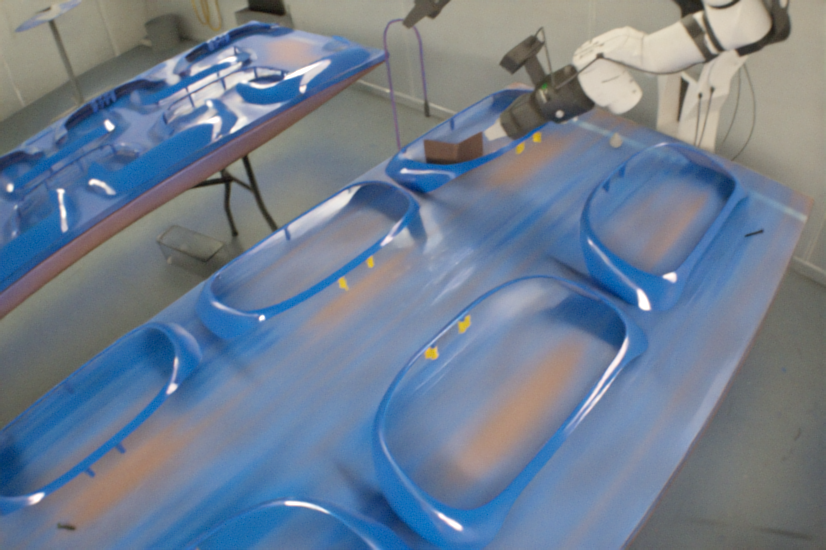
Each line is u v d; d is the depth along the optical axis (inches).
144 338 35.86
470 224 40.73
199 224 95.27
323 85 60.88
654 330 32.15
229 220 88.99
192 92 60.28
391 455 26.10
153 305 81.82
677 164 43.84
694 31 28.09
